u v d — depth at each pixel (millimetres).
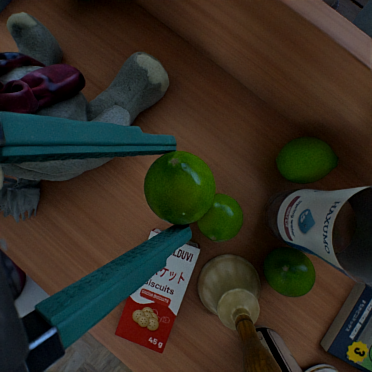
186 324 240
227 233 186
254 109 241
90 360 1153
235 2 157
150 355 242
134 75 204
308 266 185
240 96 242
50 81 163
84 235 249
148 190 120
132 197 247
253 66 204
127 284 88
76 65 254
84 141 76
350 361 215
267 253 237
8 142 56
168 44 248
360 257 148
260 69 201
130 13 252
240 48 196
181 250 220
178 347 240
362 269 137
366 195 142
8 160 60
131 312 222
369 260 141
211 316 239
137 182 247
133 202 247
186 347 240
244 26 171
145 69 200
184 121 245
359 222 163
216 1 168
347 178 234
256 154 240
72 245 250
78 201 250
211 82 245
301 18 133
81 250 249
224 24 184
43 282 251
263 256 237
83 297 72
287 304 234
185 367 239
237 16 167
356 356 215
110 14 253
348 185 233
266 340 203
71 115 189
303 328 233
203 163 124
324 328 231
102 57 253
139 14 251
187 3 193
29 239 253
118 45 252
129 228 246
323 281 233
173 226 142
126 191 247
